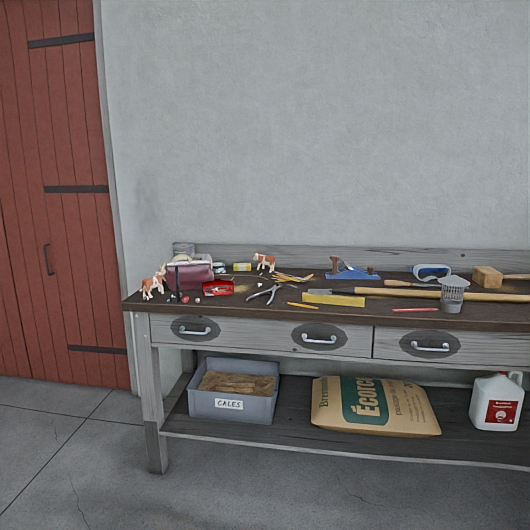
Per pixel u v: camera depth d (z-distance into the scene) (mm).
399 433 1623
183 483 1746
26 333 2489
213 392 1760
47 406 2306
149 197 2060
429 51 1658
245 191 1958
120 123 1986
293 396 1965
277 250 1986
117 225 2144
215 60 1827
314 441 1653
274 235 1989
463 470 1761
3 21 1997
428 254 1857
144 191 2056
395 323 1377
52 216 2236
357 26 1684
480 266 1733
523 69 1607
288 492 1689
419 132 1749
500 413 1632
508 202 1753
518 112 1652
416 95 1713
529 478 1709
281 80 1798
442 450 1570
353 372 2104
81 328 2398
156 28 1837
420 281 1751
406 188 1819
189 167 1979
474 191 1769
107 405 2321
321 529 1500
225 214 2008
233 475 1791
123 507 1611
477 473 1738
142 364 1653
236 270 1957
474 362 1396
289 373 2176
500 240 1801
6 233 2324
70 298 2357
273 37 1757
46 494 1666
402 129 1759
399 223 1864
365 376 2097
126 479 1766
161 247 2121
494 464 1484
